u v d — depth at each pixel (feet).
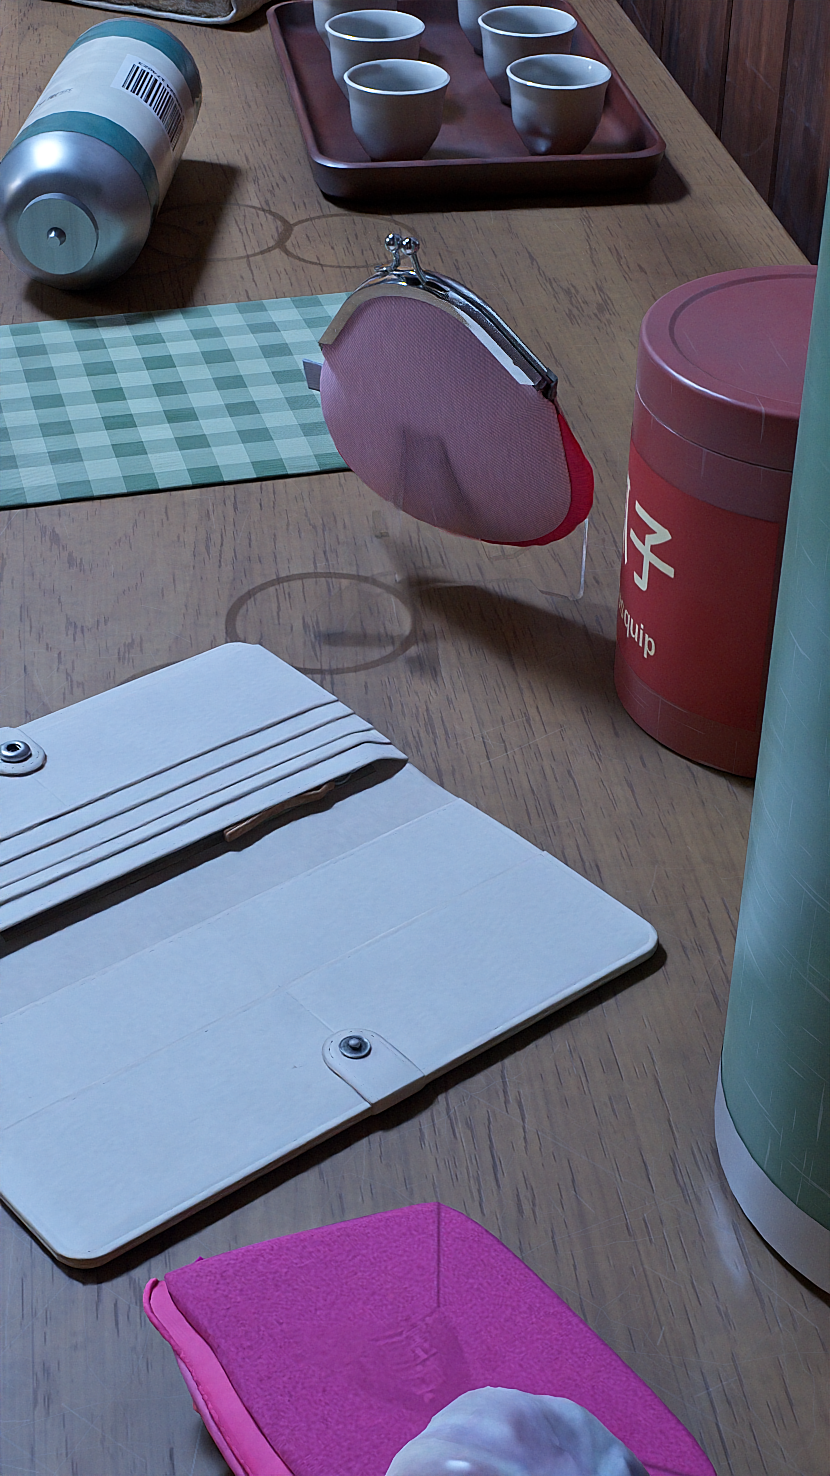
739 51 3.983
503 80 3.779
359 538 2.637
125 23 3.493
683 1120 1.852
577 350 3.071
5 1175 1.766
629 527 2.253
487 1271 1.610
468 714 2.338
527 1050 1.919
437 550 2.616
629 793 2.227
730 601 2.149
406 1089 1.853
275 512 2.685
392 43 3.690
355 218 3.450
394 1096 1.846
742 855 2.147
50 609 2.497
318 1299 1.581
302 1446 1.488
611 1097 1.873
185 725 2.267
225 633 2.461
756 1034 1.672
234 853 2.119
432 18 4.160
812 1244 1.677
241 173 3.600
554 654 2.435
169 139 3.307
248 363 3.000
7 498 2.692
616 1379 1.544
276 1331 1.558
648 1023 1.949
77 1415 1.598
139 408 2.888
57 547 2.610
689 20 4.283
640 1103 1.867
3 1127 1.813
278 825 2.156
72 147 3.072
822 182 3.591
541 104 3.526
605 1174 1.800
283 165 3.632
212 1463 1.566
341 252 3.340
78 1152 1.787
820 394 1.415
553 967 1.981
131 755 2.223
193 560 2.589
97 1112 1.824
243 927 2.025
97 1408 1.603
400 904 2.055
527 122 3.559
